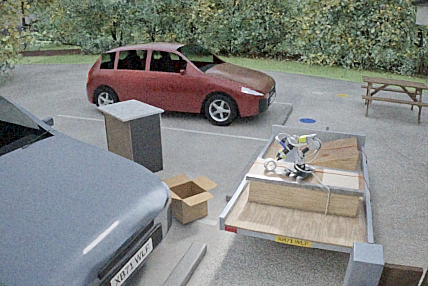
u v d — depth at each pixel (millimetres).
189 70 6282
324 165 3520
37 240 1898
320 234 2499
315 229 2563
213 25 15974
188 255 2847
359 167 3594
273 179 2837
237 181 4135
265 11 14637
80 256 1917
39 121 3234
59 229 2028
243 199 3024
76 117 7067
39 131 3467
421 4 4419
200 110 6423
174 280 2553
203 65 7880
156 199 2667
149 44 6804
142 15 16048
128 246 2199
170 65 7706
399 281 721
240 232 2649
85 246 1988
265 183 2875
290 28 14681
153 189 2739
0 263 1682
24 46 23913
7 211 2048
